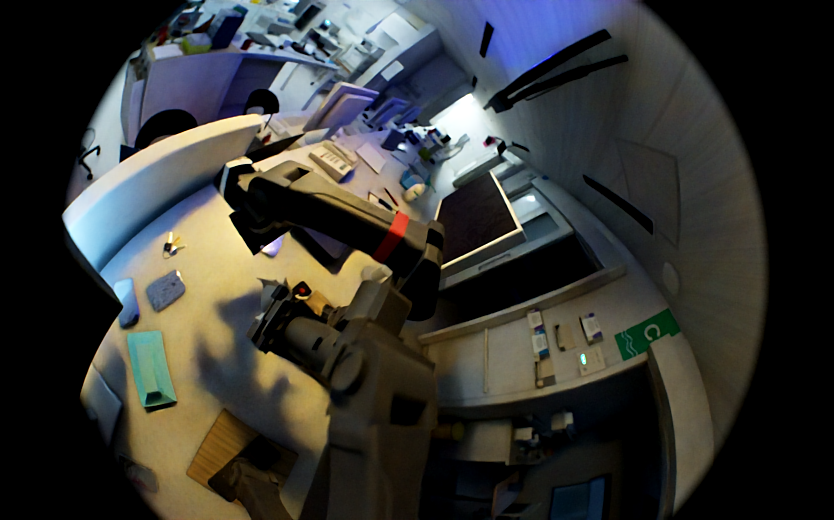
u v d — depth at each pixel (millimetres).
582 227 1837
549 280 5437
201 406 223
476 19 1034
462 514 1563
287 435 343
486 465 2446
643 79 240
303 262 592
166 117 329
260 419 317
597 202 1706
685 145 236
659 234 758
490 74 2264
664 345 628
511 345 1737
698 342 397
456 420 1873
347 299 676
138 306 171
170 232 273
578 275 4812
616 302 1217
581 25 281
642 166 664
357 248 257
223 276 379
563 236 2078
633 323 997
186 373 228
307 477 311
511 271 5562
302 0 1419
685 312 567
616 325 1111
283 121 969
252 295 430
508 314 1874
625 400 1327
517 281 5732
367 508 66
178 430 149
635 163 723
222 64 578
